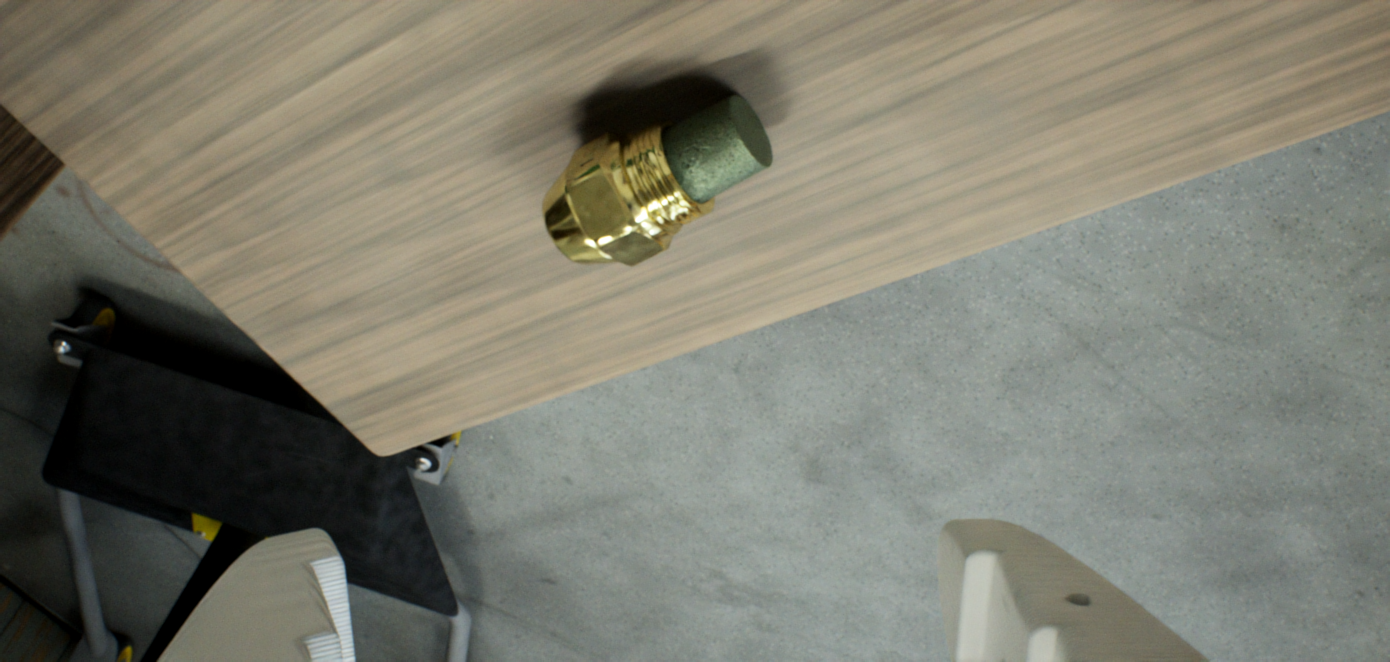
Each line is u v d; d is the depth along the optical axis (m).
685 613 1.776
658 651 1.849
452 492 1.720
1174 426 1.365
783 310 0.224
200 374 1.680
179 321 1.622
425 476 1.571
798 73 0.193
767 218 0.212
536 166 0.216
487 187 0.221
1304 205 1.166
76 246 1.575
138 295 1.608
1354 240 1.177
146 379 1.540
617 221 0.196
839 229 0.210
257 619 0.094
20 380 1.778
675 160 0.194
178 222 0.244
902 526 1.562
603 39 0.197
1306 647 1.538
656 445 1.569
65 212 1.541
